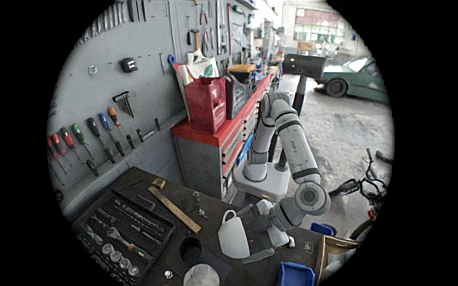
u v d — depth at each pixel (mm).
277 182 938
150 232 584
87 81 594
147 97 933
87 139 651
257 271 476
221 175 1312
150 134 974
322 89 5147
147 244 552
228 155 1318
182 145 1294
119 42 678
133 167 926
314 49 6657
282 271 419
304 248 524
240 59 2314
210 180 1400
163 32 912
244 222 630
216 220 642
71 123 570
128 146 875
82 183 636
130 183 819
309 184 325
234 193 1443
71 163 596
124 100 782
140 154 1014
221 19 1540
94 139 683
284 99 537
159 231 595
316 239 547
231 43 1919
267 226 334
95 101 650
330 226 1185
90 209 635
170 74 1071
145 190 780
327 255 486
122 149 780
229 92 1170
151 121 1008
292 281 433
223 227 389
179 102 1235
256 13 2755
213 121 1043
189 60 1163
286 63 646
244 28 2198
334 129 2863
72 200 553
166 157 1280
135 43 761
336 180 1826
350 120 3170
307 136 2685
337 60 6027
